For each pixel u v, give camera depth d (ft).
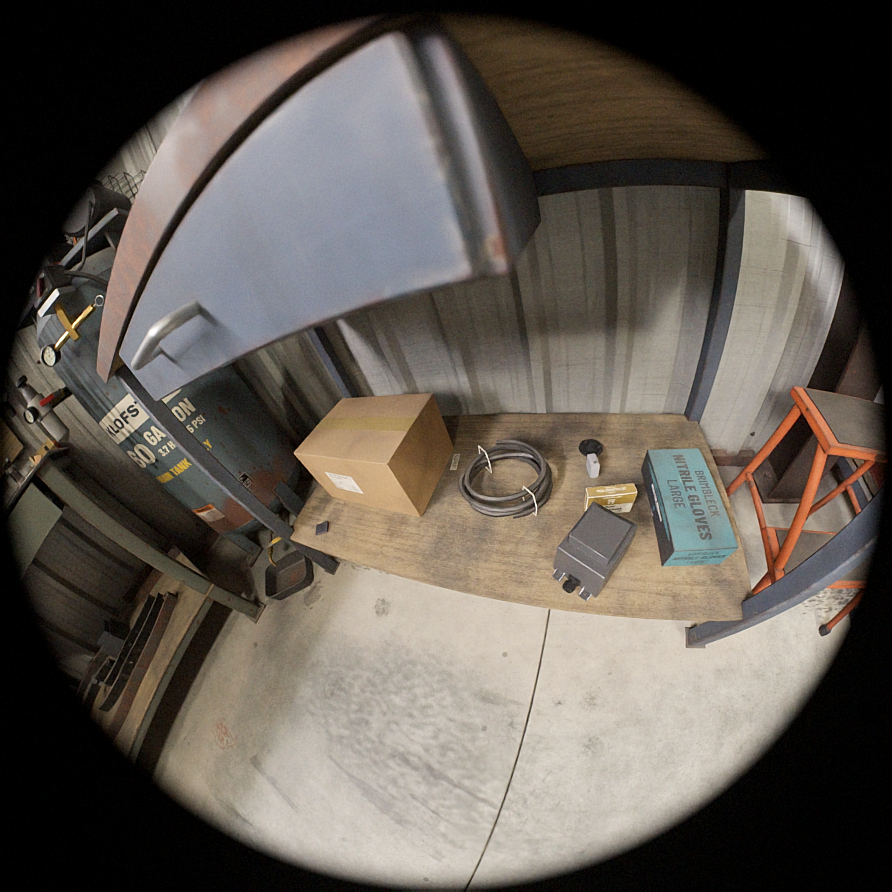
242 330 0.446
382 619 2.409
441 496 2.280
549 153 0.801
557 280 1.863
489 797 1.129
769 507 1.793
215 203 0.259
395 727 1.656
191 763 1.351
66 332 1.006
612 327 1.925
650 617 1.180
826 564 0.468
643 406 2.367
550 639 1.887
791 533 0.906
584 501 1.737
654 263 1.486
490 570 1.705
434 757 1.431
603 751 1.160
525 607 2.143
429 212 0.237
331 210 0.254
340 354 3.062
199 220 0.282
